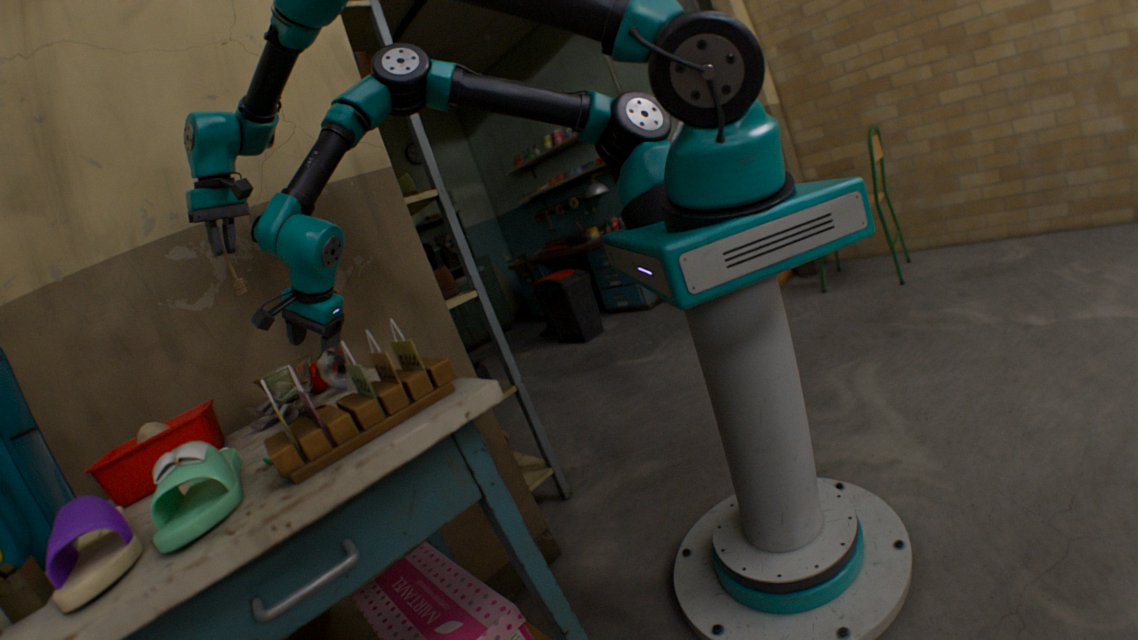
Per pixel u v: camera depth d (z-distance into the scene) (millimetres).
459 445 461
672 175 526
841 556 722
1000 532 688
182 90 678
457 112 4824
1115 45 1222
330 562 358
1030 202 1857
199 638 268
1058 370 990
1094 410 789
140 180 632
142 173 634
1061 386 931
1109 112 1375
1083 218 1661
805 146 2700
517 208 4785
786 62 2540
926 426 1103
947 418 1086
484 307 1337
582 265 4378
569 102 823
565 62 3574
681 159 496
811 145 2669
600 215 4035
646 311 3431
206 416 551
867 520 865
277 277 810
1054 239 1738
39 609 224
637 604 960
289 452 356
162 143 658
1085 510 598
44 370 504
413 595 619
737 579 801
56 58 499
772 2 2414
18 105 459
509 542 490
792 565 753
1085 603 452
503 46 3788
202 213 586
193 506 348
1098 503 589
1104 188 1525
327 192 886
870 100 2294
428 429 409
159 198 658
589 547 1217
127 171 615
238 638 290
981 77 1802
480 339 4326
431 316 1035
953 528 766
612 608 973
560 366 2906
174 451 366
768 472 747
